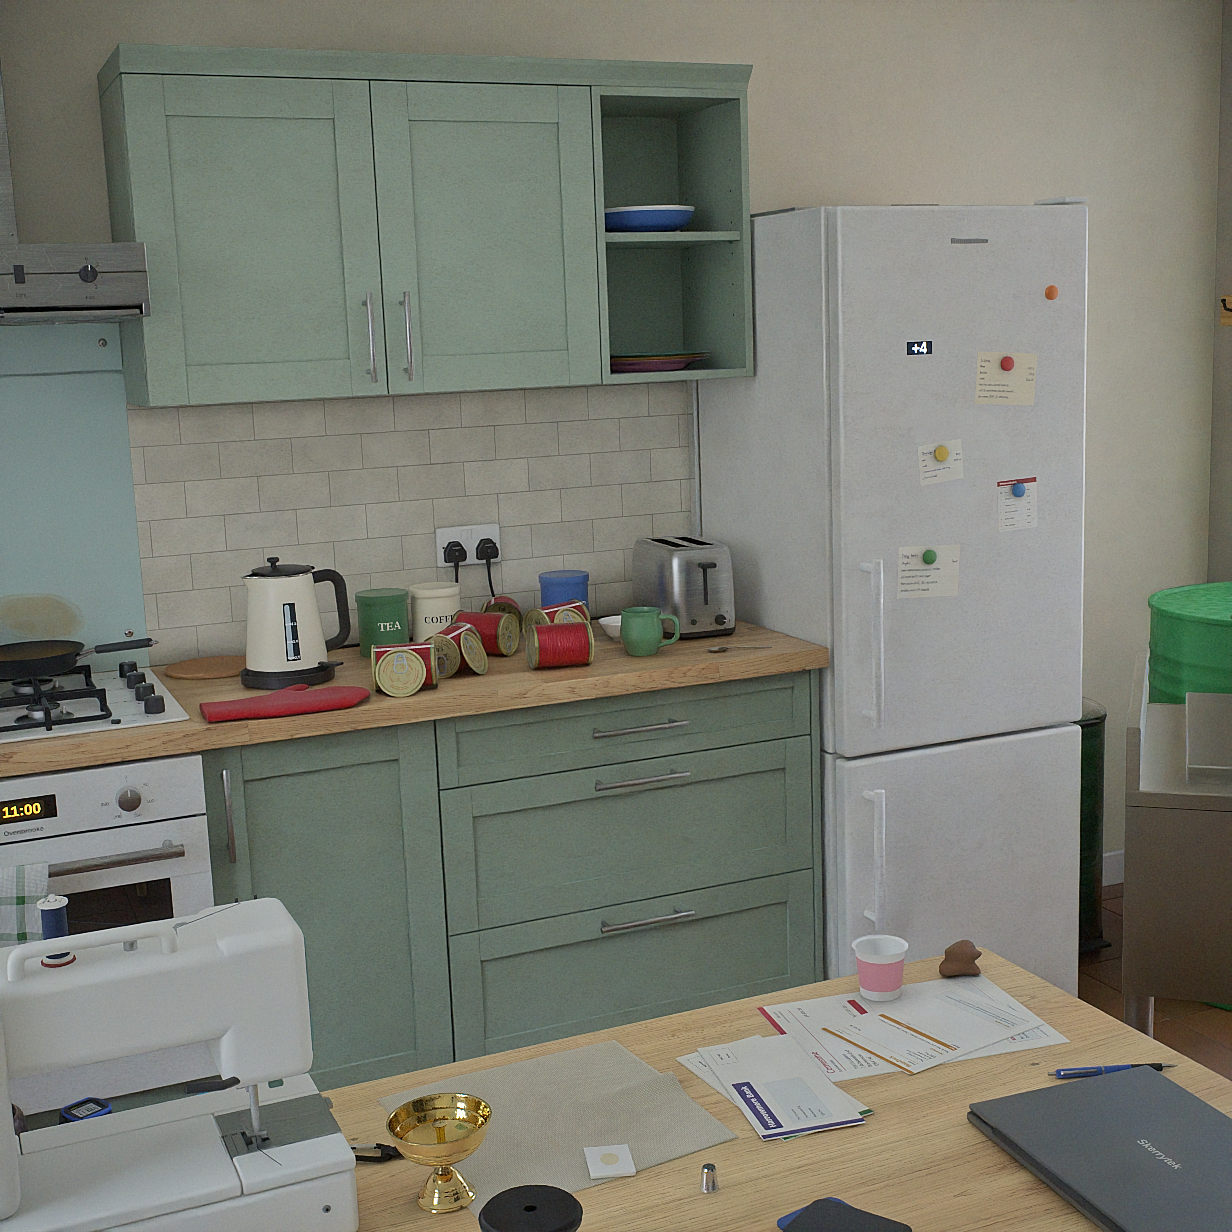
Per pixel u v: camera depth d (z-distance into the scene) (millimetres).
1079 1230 1448
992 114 3981
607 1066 1805
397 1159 1619
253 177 2983
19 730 2799
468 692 2994
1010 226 3266
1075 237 3334
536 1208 1347
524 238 3209
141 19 3168
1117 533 4328
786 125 3761
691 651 3297
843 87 3806
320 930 2984
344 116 3025
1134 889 2554
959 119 3946
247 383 3025
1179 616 3616
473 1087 1767
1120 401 4268
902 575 3283
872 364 3183
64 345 3190
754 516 3545
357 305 3087
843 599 3242
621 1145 1607
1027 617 3426
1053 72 4035
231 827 2836
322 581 3176
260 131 2976
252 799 2897
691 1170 1577
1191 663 3603
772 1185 1543
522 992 3170
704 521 3771
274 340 3041
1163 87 4177
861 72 3819
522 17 3473
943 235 3206
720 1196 1527
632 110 3464
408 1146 1488
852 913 3356
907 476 3254
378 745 2969
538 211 3212
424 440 3512
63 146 3144
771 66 3724
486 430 3565
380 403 3461
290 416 3388
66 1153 1481
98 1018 1383
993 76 3967
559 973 3197
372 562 3505
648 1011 3283
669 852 3258
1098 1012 1899
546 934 3164
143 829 2777
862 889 3356
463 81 3106
